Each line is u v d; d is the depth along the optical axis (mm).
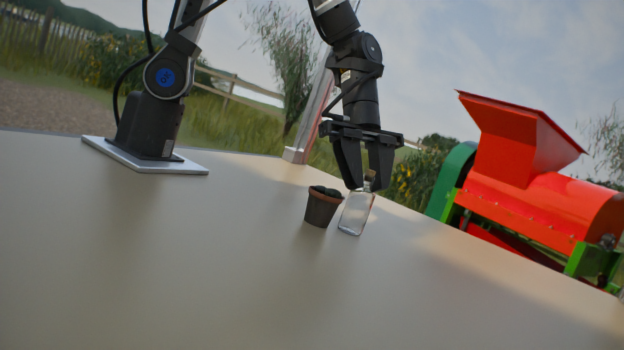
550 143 2067
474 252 808
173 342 248
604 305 741
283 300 349
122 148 610
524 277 743
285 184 823
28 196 370
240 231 476
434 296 485
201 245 400
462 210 2434
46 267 275
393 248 632
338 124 605
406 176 6195
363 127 630
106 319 246
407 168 6058
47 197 383
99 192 441
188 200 519
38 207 356
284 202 679
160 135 616
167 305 283
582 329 553
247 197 630
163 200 487
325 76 1139
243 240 452
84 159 533
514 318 504
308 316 337
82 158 534
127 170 552
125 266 313
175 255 361
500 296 576
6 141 494
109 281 286
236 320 295
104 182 476
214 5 578
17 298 235
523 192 2078
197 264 359
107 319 247
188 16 595
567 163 2211
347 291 413
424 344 357
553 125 2033
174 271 333
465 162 2465
